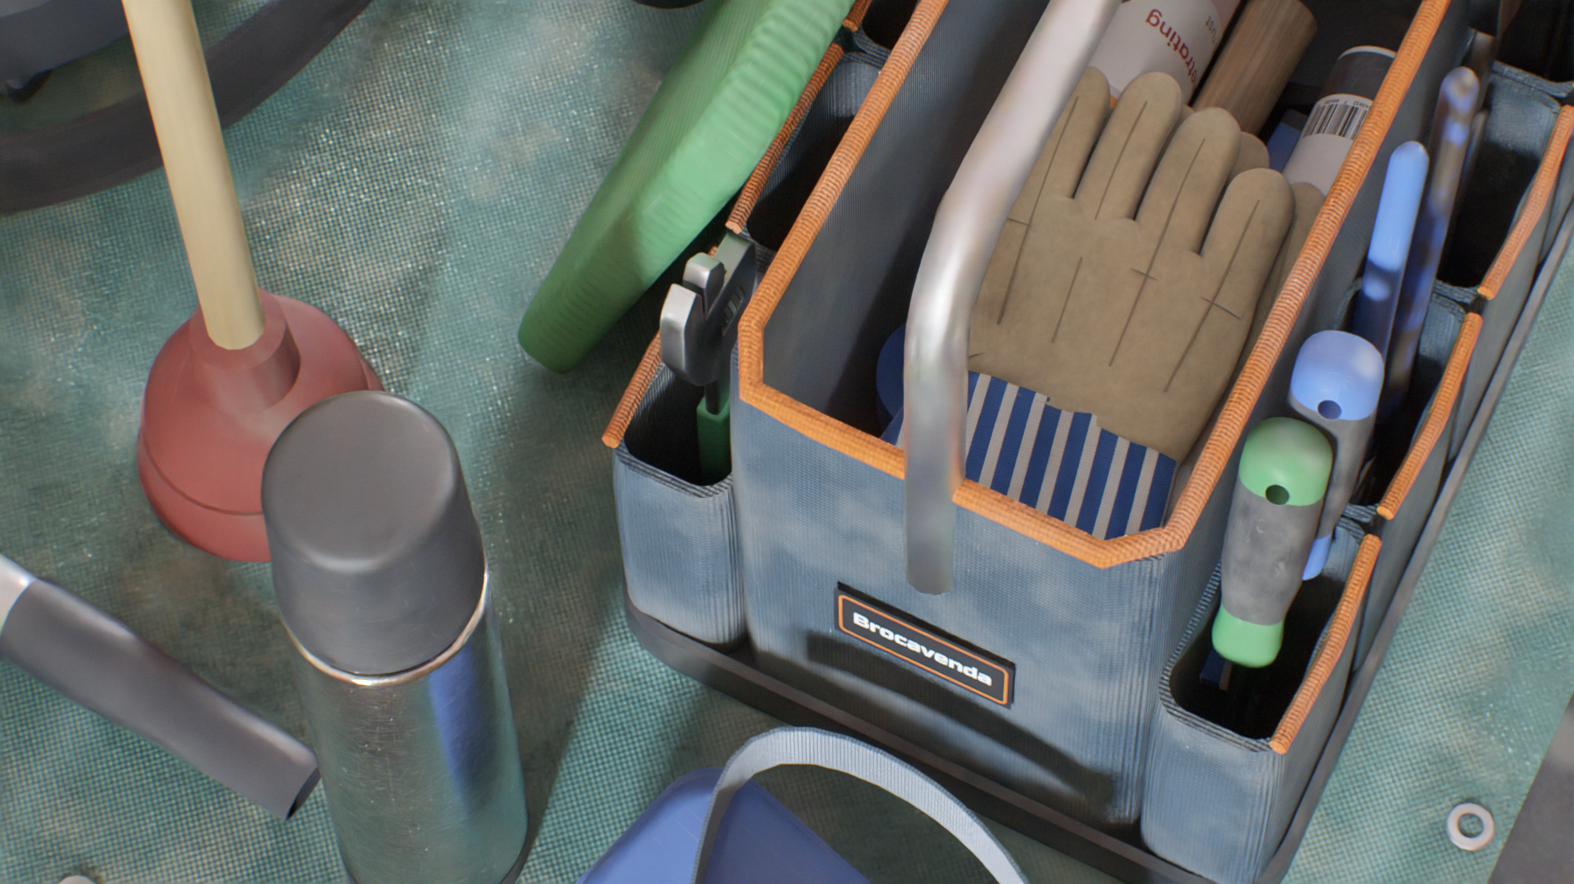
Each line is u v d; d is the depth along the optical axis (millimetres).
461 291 1672
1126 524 1498
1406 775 1552
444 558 1326
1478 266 1655
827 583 1464
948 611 1435
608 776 1557
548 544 1610
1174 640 1425
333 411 1332
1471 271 1654
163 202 1698
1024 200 1547
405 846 1464
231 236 1499
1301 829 1514
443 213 1693
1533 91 1556
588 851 1540
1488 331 1545
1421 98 1509
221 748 1540
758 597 1503
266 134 1715
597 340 1587
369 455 1323
